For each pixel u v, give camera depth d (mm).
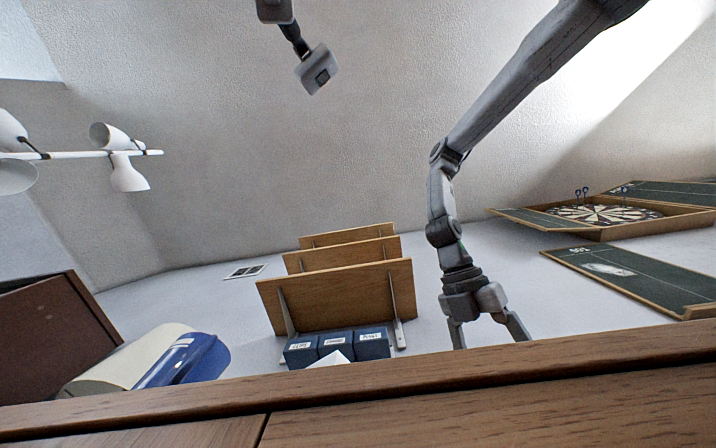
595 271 747
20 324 595
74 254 1361
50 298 655
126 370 415
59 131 1257
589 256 841
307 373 150
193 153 1369
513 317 253
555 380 125
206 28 1155
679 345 125
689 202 997
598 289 677
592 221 1066
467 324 633
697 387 110
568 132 1319
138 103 1276
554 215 1165
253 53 1192
